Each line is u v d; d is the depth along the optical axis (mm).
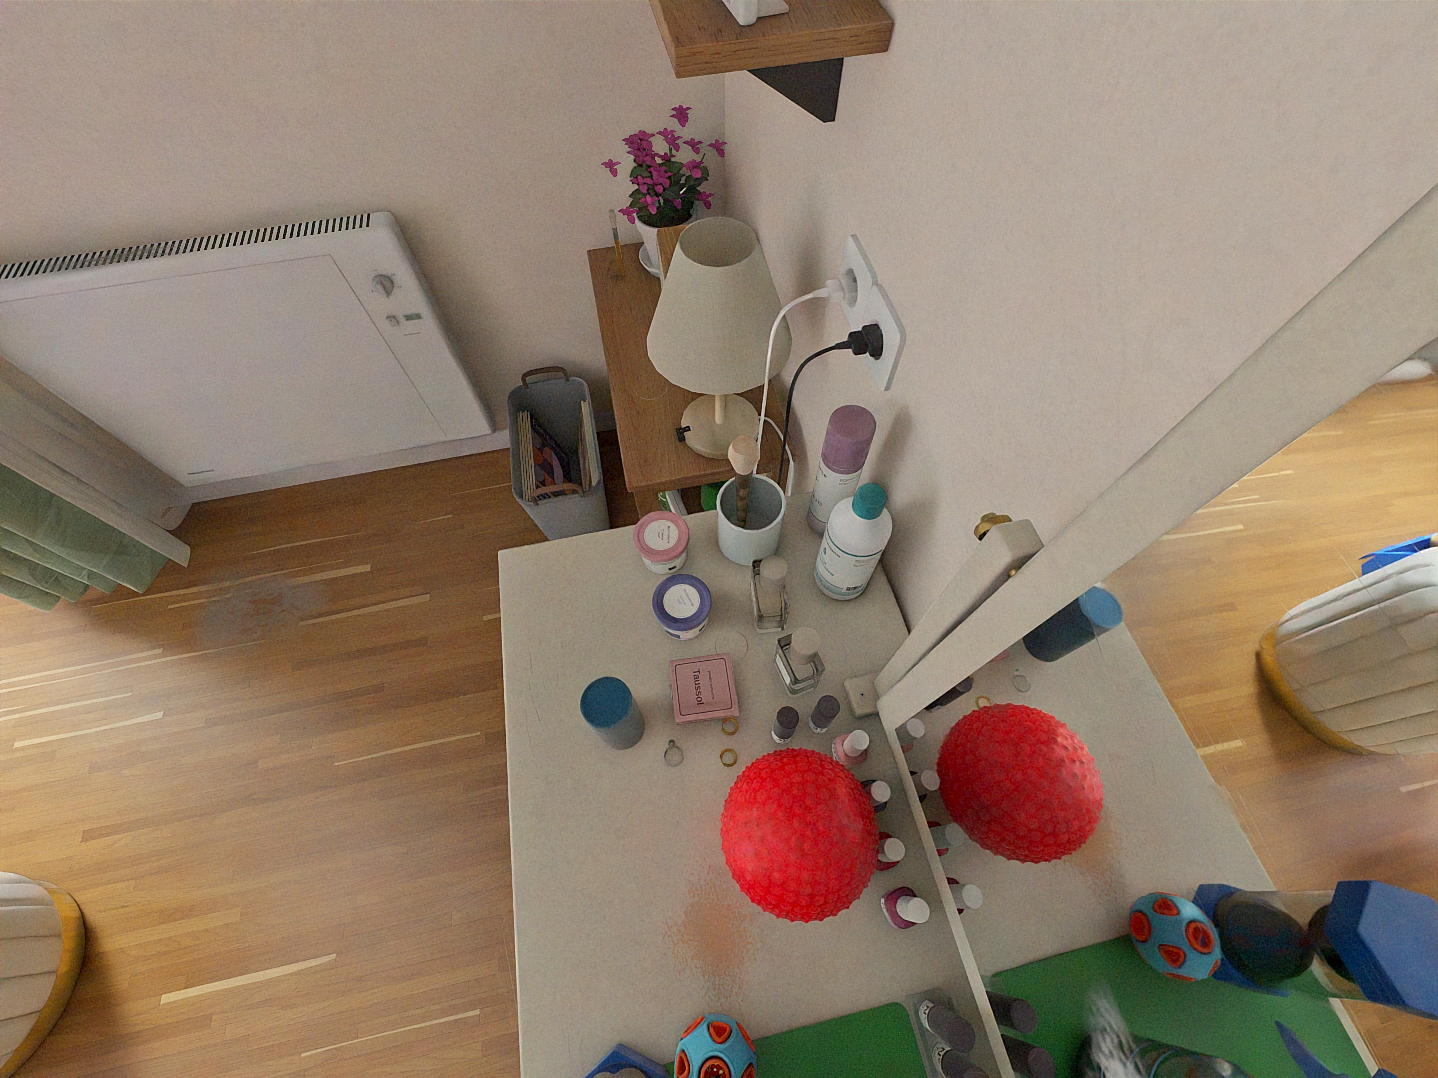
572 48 981
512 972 1152
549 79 1011
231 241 1069
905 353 579
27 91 890
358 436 1486
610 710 537
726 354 761
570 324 1442
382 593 1539
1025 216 380
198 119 960
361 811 1293
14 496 1214
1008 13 361
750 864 473
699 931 545
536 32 954
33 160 962
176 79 913
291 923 1197
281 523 1645
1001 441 451
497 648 1463
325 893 1221
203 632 1497
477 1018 1119
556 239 1253
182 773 1338
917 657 504
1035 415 407
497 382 1549
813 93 607
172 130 965
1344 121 212
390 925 1192
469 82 992
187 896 1223
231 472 1501
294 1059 1096
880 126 542
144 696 1422
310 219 1122
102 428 1422
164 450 1399
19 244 1059
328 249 1087
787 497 766
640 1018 516
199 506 1677
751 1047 471
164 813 1299
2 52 850
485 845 1257
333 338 1240
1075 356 360
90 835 1281
